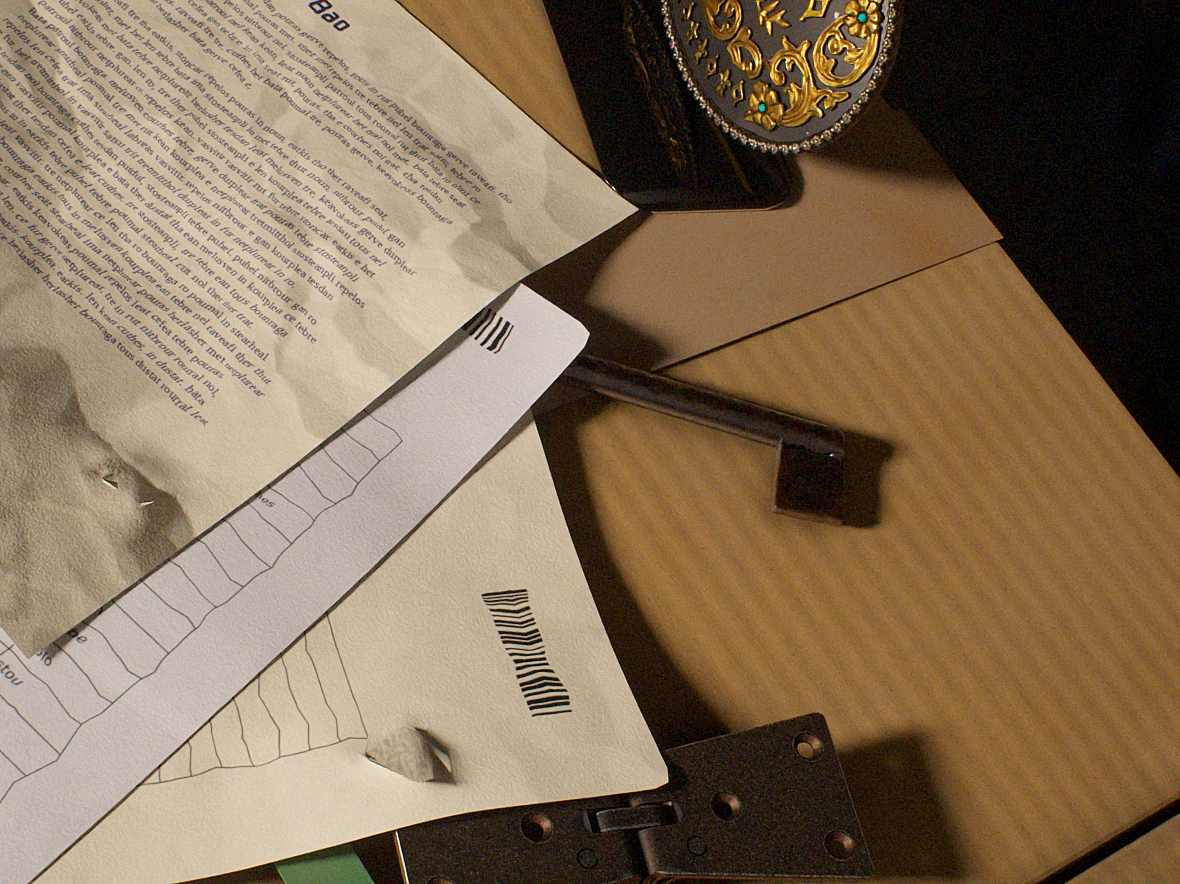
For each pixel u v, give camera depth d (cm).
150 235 56.1
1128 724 57.4
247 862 47.6
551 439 57.0
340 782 48.7
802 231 63.2
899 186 65.3
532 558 54.2
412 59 62.3
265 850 47.8
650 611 55.1
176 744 48.7
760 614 56.0
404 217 58.3
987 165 164.8
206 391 53.7
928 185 65.6
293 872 48.0
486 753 49.9
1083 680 57.8
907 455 60.0
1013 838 54.6
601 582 55.1
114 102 58.4
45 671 48.6
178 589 50.6
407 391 55.6
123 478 51.2
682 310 60.4
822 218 63.7
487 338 56.9
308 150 59.1
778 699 54.8
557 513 55.2
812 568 57.2
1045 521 60.2
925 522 59.0
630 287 60.3
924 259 64.0
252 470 52.9
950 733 55.7
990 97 168.9
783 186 63.6
